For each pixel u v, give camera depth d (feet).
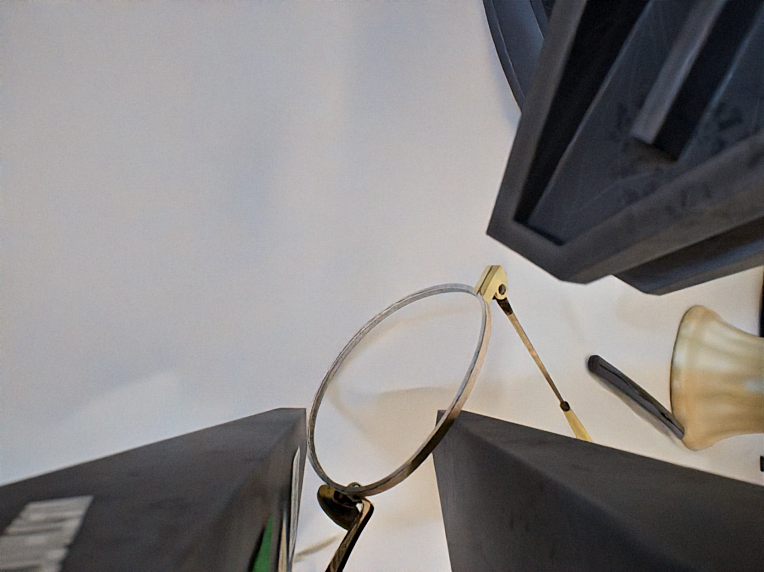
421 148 0.453
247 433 0.201
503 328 0.533
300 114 0.369
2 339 0.253
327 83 0.385
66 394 0.271
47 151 0.266
